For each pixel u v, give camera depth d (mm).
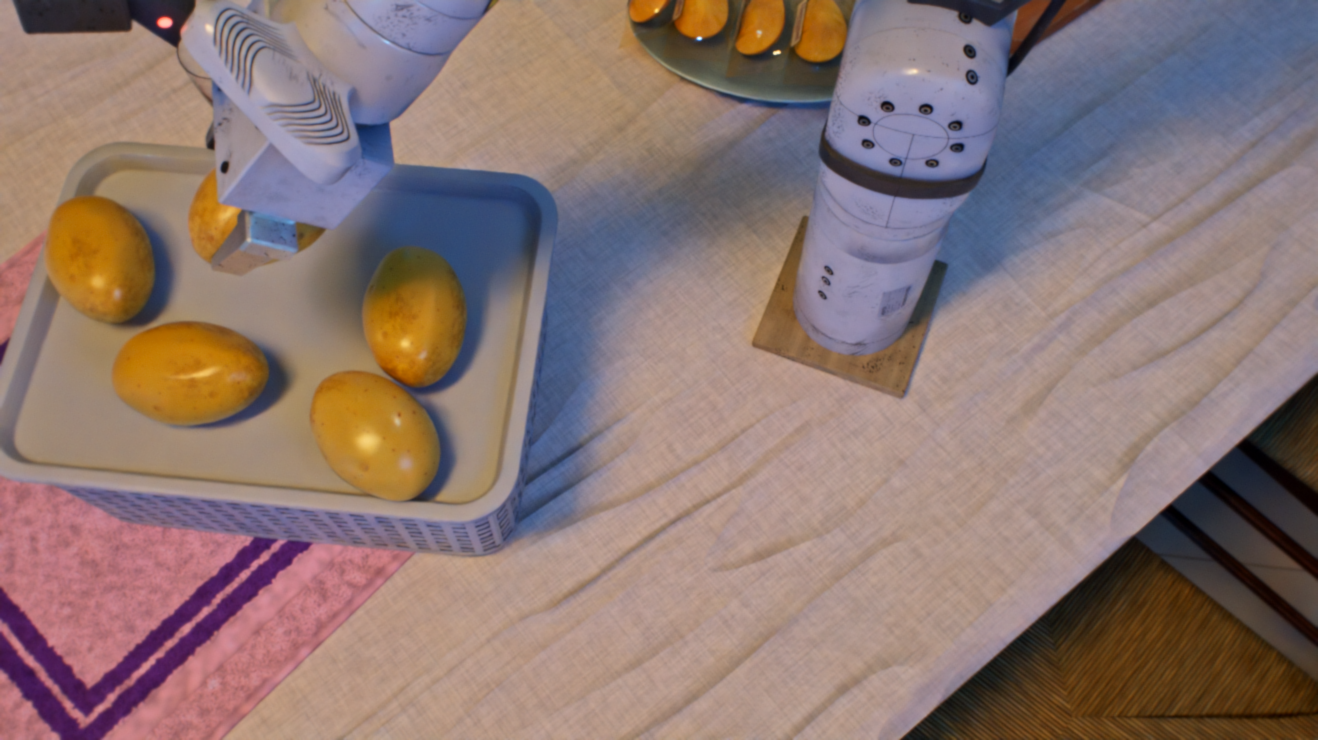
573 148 1031
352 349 807
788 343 944
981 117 663
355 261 834
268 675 847
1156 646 1160
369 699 844
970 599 854
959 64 649
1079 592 1182
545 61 1068
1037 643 1164
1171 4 1097
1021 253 991
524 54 1071
